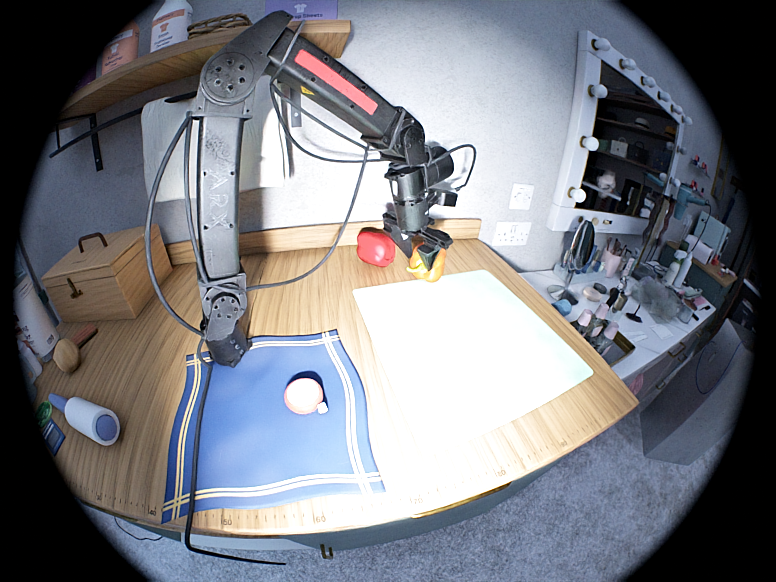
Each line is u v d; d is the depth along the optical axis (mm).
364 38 443
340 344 411
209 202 247
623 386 334
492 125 621
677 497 621
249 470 240
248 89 199
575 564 572
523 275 894
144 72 251
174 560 517
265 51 185
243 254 639
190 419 277
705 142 766
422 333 437
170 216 556
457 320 467
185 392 308
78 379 271
